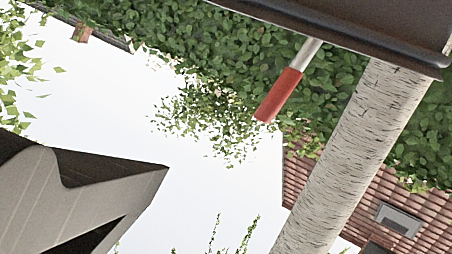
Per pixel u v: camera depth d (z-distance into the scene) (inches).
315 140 171.43
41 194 2.19
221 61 139.62
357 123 100.48
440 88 118.89
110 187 3.13
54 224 2.55
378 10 17.14
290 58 132.02
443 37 17.58
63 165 2.95
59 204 2.47
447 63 17.69
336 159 102.67
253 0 16.39
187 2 141.67
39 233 2.43
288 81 29.83
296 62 29.86
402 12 17.22
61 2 157.47
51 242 2.66
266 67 132.90
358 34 16.87
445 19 17.32
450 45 96.69
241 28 134.26
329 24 16.71
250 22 135.18
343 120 103.19
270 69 134.43
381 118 99.03
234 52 134.96
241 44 136.83
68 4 157.53
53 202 2.38
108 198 3.23
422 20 17.32
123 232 4.23
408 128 122.60
